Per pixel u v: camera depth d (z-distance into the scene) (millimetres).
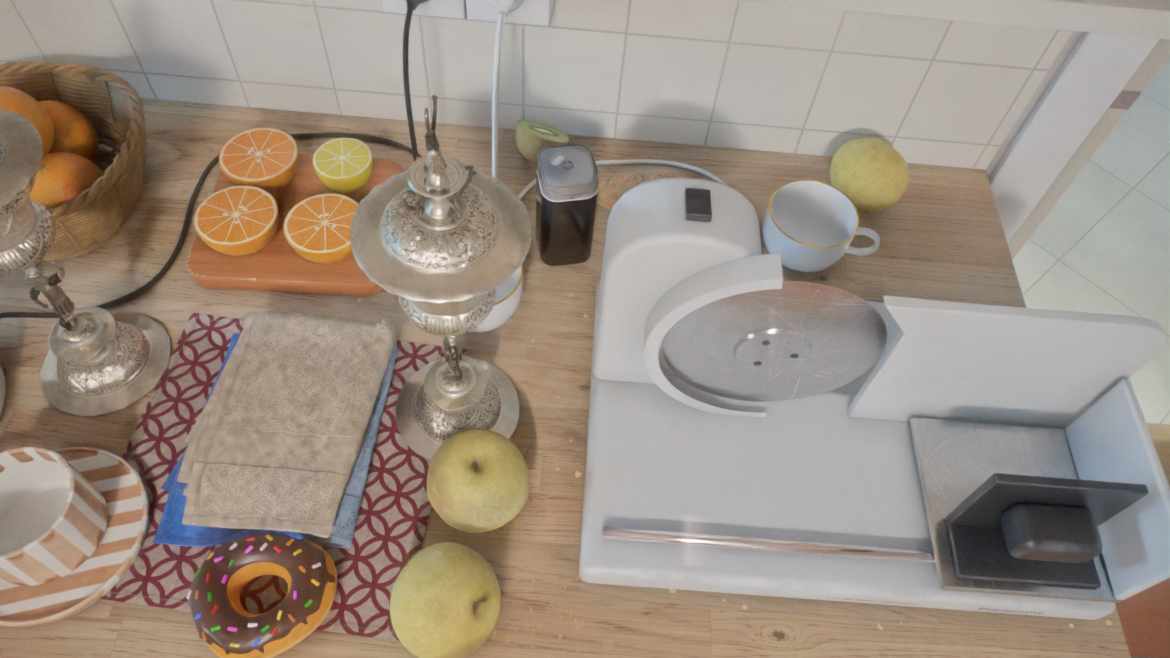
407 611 578
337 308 800
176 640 623
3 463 629
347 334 730
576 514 699
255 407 691
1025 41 825
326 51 881
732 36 838
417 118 951
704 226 569
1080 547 584
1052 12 476
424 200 528
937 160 961
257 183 809
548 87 904
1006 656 655
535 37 852
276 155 827
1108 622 674
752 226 596
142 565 651
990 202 936
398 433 729
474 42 861
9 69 834
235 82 922
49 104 824
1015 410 694
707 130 942
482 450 649
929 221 914
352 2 830
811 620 661
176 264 818
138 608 634
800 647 649
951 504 660
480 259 526
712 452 695
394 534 678
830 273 863
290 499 647
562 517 696
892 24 817
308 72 905
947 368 646
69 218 749
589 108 925
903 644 655
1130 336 598
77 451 692
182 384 742
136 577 646
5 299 783
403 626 580
